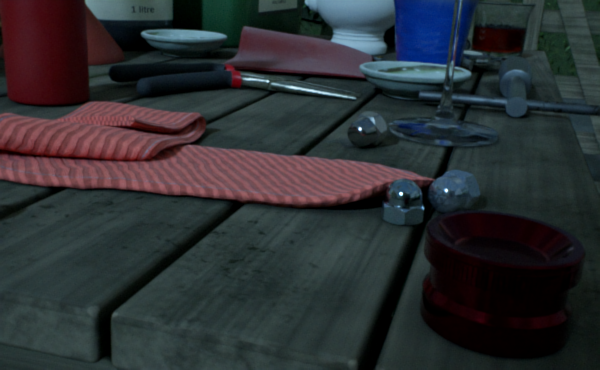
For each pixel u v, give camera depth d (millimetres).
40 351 218
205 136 422
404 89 562
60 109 472
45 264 235
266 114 496
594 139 2457
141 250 250
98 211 287
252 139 421
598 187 2497
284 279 232
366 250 261
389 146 421
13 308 216
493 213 223
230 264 242
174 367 204
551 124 512
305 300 218
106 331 215
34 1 454
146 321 203
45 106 479
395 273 247
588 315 220
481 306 192
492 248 210
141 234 264
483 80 718
